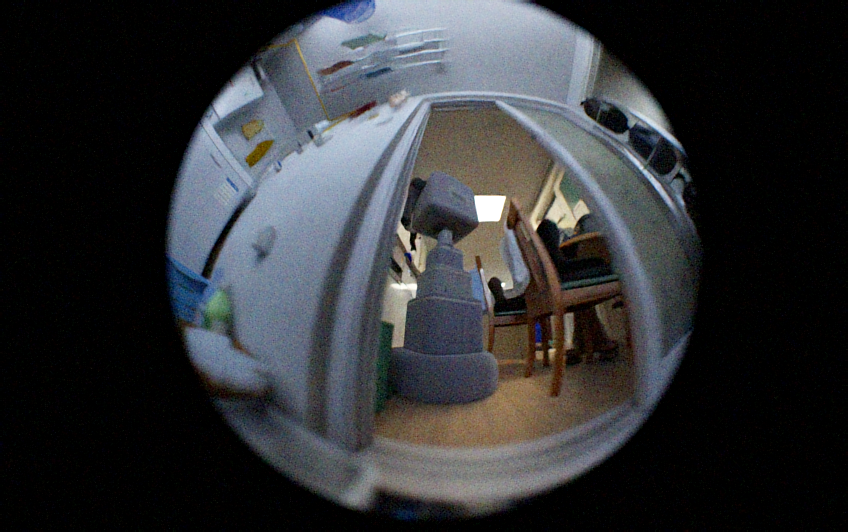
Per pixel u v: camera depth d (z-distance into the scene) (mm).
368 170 375
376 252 329
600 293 439
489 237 3420
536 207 2256
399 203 470
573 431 129
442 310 667
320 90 952
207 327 110
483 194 2366
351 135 641
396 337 986
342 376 184
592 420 131
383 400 351
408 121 665
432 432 241
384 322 446
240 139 608
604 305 922
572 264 573
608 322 833
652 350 99
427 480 88
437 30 519
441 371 480
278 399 121
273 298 220
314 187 398
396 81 1036
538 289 670
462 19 427
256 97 466
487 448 166
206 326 109
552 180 1701
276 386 134
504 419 276
